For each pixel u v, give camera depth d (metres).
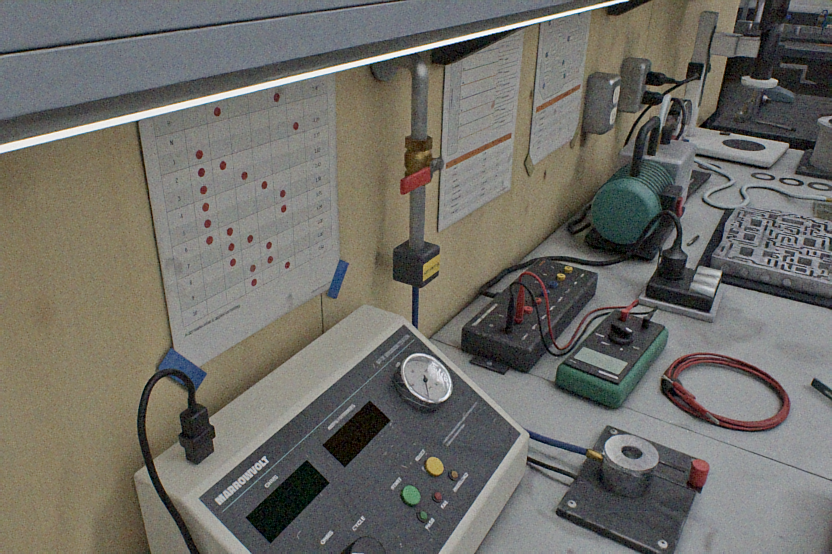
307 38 0.264
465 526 0.578
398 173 0.779
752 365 0.888
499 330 0.901
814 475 0.728
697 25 1.886
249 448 0.531
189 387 0.488
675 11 1.643
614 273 1.141
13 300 0.432
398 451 0.595
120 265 0.493
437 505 0.578
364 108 0.692
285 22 0.252
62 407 0.483
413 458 0.598
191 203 0.531
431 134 0.818
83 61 0.191
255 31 0.241
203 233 0.550
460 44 0.746
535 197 1.171
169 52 0.214
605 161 1.473
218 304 0.586
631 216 1.128
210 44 0.226
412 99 0.687
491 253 1.072
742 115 1.955
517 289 1.004
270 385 0.599
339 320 0.755
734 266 1.120
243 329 0.621
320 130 0.640
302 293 0.682
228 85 0.269
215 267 0.571
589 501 0.675
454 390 0.675
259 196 0.594
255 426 0.551
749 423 0.789
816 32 3.724
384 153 0.744
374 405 0.615
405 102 0.753
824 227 1.271
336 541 0.514
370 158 0.724
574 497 0.679
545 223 1.250
